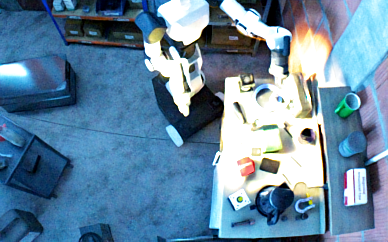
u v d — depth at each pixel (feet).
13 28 11.470
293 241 4.505
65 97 8.383
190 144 7.547
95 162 7.435
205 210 6.188
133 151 7.586
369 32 3.284
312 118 4.857
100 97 8.925
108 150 7.668
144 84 9.099
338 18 4.443
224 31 8.787
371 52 3.187
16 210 5.683
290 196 3.410
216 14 8.475
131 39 9.834
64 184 7.005
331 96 3.633
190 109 7.757
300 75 4.930
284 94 5.105
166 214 6.239
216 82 8.828
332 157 3.026
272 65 4.509
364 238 2.327
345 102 3.236
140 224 6.108
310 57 5.695
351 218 2.400
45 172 6.789
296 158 4.390
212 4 5.418
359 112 3.358
